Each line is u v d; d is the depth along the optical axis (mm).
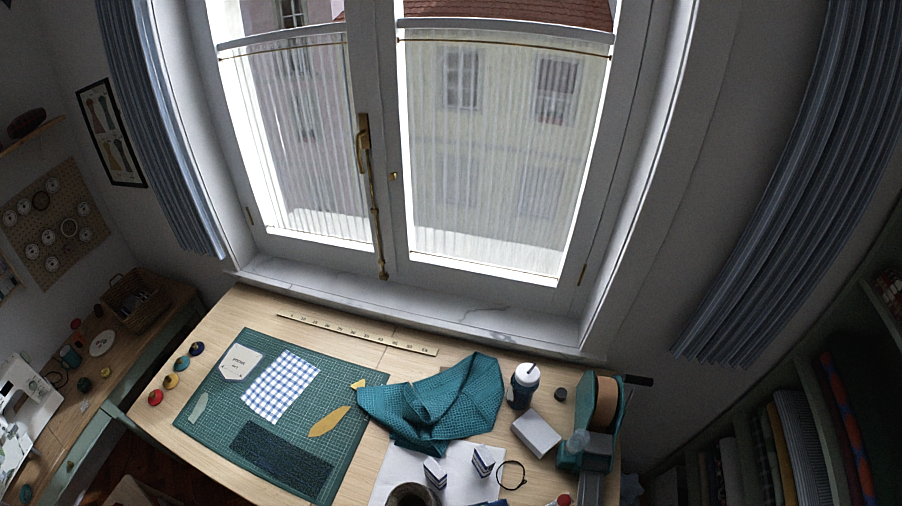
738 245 579
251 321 1127
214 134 984
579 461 714
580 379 920
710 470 1011
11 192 783
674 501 1133
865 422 406
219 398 888
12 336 846
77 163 1106
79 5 596
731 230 620
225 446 778
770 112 445
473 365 1012
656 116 586
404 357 1037
